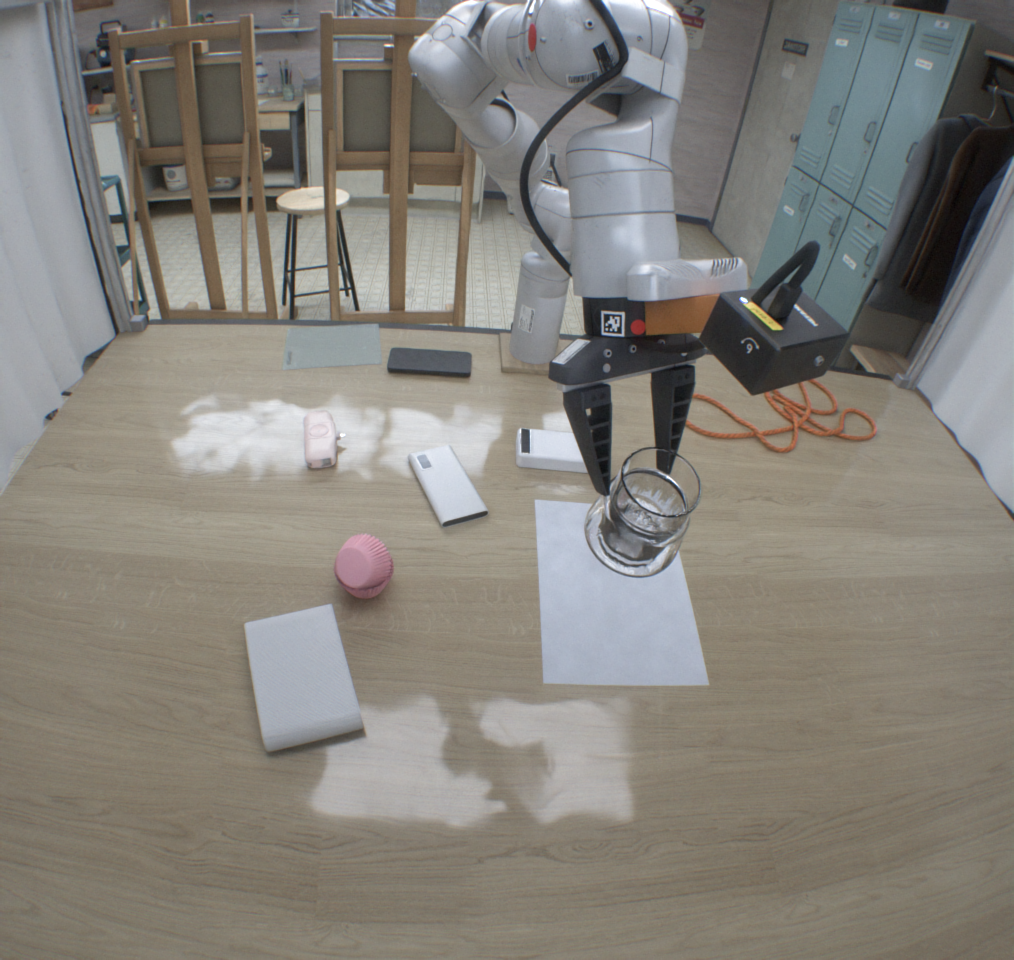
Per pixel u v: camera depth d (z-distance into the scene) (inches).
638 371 15.32
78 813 18.85
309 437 34.77
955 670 27.57
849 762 23.70
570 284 127.07
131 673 23.79
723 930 18.40
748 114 139.34
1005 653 28.48
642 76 11.85
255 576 28.60
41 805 18.66
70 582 26.65
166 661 24.54
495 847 20.61
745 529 34.30
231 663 25.01
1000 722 25.06
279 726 22.20
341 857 19.68
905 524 36.07
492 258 133.24
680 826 21.57
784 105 121.54
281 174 144.78
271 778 21.55
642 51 11.77
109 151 123.38
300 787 21.47
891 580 32.24
